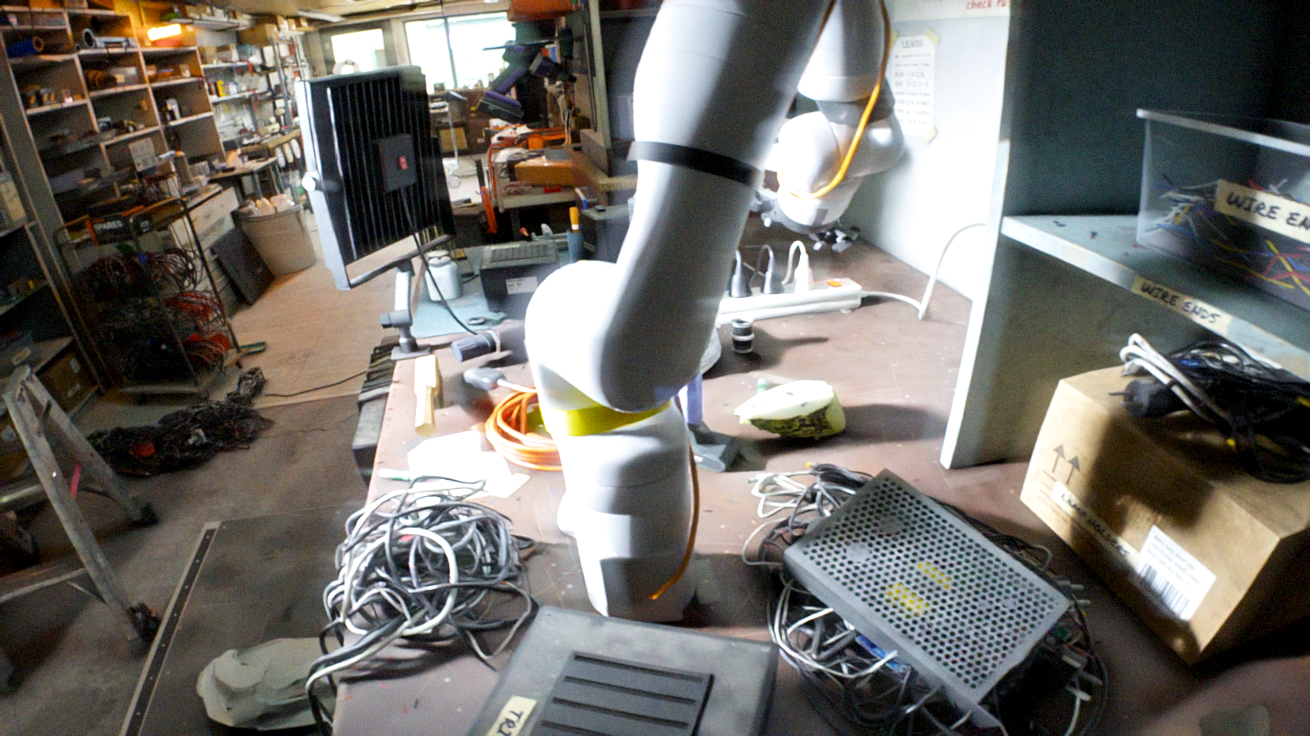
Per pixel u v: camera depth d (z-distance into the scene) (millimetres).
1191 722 428
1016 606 458
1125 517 534
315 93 840
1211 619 447
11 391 1344
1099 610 542
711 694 425
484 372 920
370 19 8525
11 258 2485
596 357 407
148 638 1569
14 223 2317
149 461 2359
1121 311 662
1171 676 469
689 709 414
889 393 899
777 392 834
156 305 2587
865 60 480
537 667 453
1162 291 420
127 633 1508
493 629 553
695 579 622
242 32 5923
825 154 557
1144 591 517
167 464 2368
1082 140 541
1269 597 437
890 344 1029
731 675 438
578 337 409
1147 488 505
